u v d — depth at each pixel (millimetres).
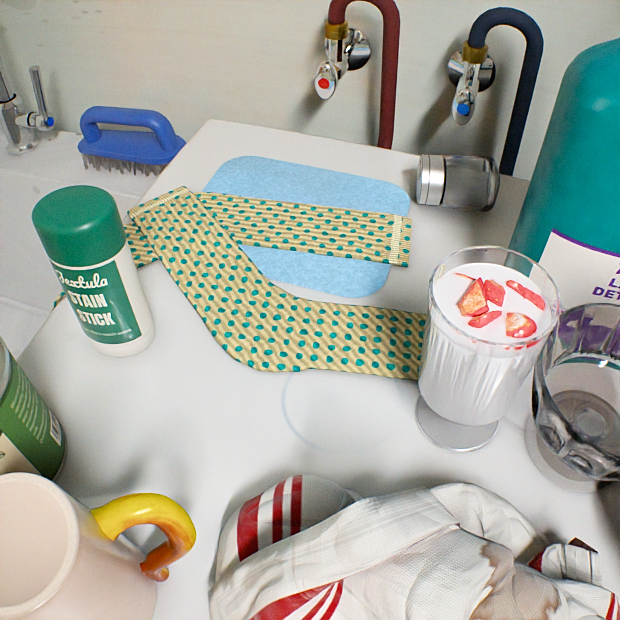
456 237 474
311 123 687
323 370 387
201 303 421
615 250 308
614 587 285
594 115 262
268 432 357
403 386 379
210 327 407
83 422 359
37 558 202
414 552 228
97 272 325
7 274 921
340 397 373
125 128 788
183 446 350
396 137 663
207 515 320
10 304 977
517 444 349
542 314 276
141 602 264
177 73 689
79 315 362
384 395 374
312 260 452
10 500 218
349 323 408
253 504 293
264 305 420
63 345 400
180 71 685
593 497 323
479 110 599
